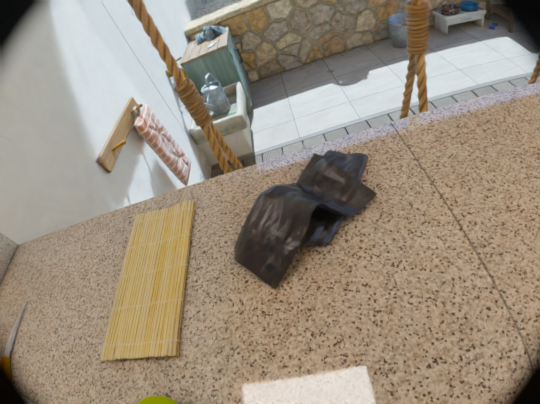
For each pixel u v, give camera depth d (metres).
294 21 2.380
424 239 0.297
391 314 0.262
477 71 1.842
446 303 0.250
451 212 0.307
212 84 1.984
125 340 0.324
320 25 2.432
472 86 1.759
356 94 2.107
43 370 0.343
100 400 0.294
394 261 0.293
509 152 0.325
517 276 0.239
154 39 0.477
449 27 2.367
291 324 0.287
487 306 0.235
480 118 0.376
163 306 0.341
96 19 1.118
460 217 0.298
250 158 2.026
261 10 2.292
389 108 1.880
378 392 0.224
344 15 2.364
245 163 2.007
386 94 1.991
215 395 0.265
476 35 2.154
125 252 0.440
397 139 0.403
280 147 1.995
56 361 0.347
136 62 1.402
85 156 0.902
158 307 0.342
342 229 0.339
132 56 1.374
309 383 0.247
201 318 0.325
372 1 2.281
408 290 0.270
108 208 0.951
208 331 0.311
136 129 1.182
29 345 0.381
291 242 0.312
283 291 0.313
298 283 0.314
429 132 0.392
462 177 0.328
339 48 2.598
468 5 2.210
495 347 0.212
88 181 0.889
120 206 1.017
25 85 0.705
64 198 0.775
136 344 0.317
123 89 1.226
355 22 2.427
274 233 0.320
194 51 2.123
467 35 2.192
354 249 0.317
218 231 0.403
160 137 1.310
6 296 0.479
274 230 0.321
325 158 0.406
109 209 0.955
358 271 0.300
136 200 1.123
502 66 1.794
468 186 0.317
